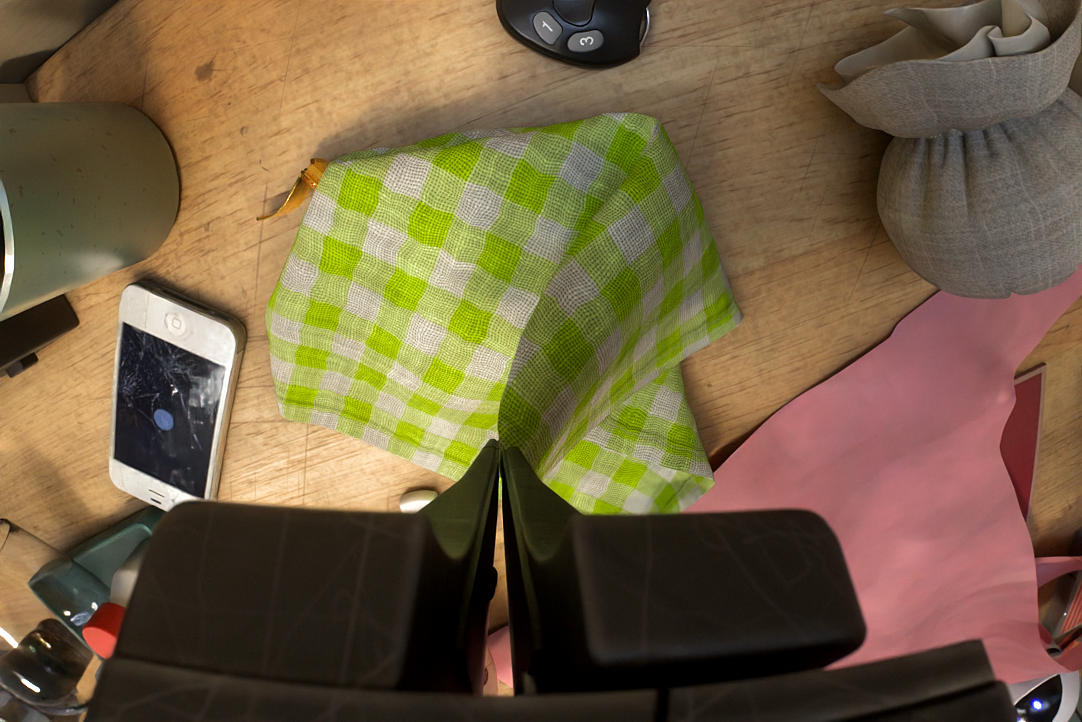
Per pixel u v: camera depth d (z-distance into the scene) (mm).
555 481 258
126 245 177
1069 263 132
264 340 229
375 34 182
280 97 190
